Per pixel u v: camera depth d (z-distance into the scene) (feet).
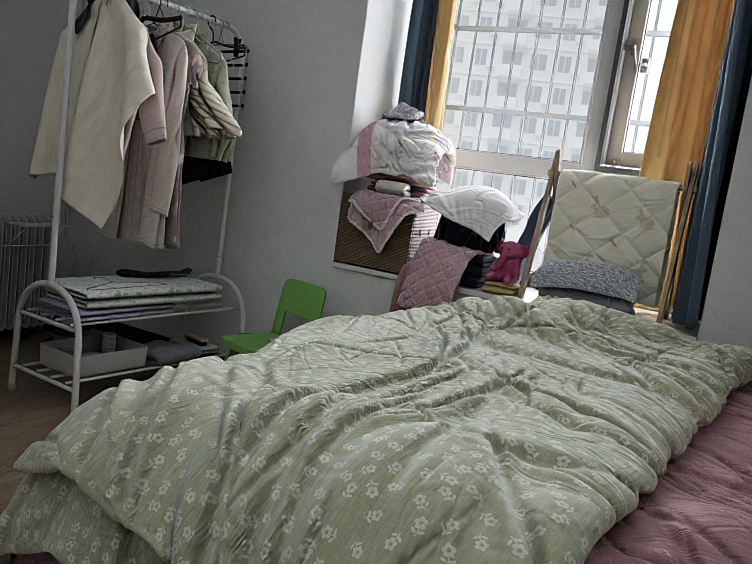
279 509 2.994
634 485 3.559
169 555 3.082
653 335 7.145
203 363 4.232
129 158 9.520
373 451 3.181
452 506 2.879
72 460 3.425
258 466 3.156
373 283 10.182
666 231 8.704
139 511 3.215
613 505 3.226
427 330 6.195
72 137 8.638
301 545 2.859
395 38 10.825
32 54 11.184
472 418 4.147
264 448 3.232
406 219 9.843
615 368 5.636
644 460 3.951
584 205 9.165
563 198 9.298
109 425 3.539
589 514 2.961
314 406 3.540
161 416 3.514
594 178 9.129
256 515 3.023
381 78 10.689
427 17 10.807
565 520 2.850
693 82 9.303
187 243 11.820
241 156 11.188
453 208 9.461
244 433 3.323
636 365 6.066
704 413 5.356
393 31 10.735
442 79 10.712
